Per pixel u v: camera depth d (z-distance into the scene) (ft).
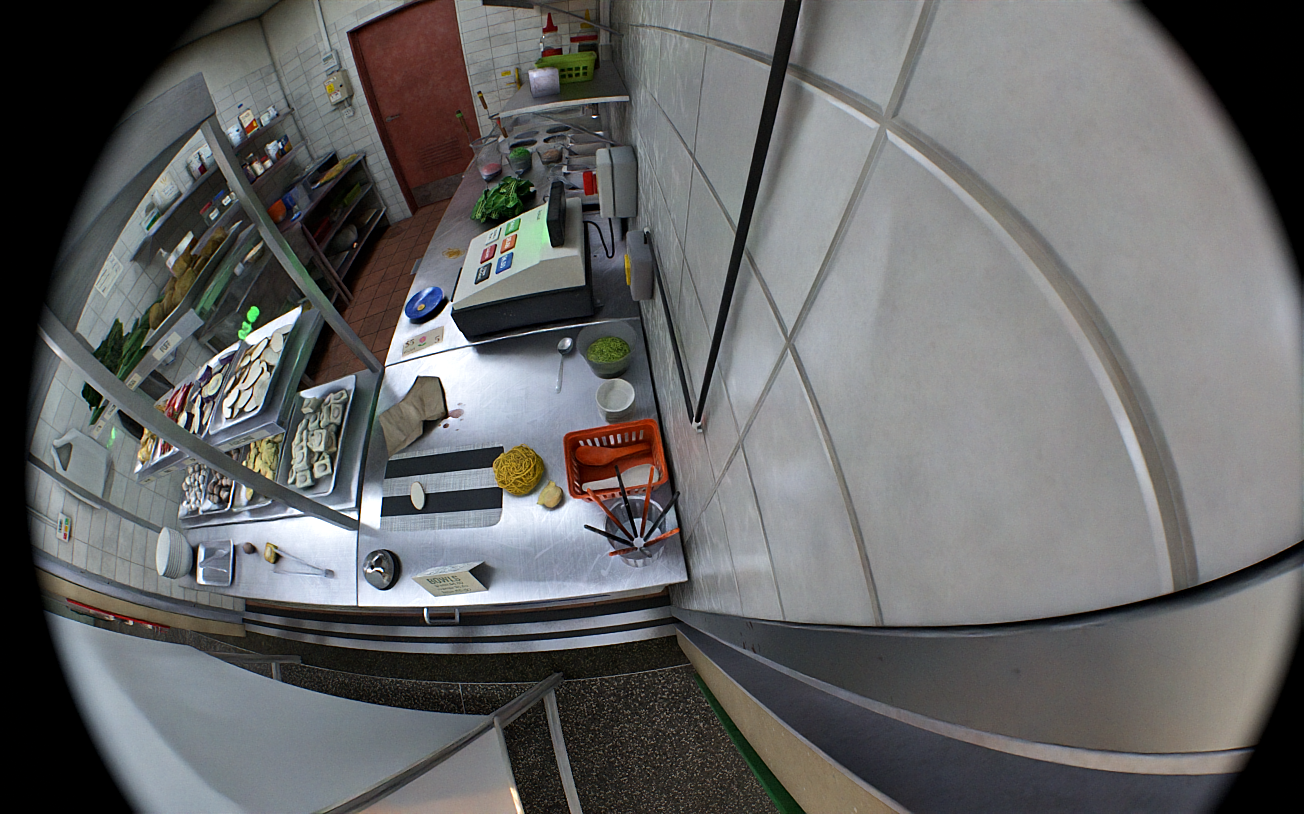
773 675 1.056
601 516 2.158
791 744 0.629
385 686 3.628
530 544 2.057
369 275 6.947
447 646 4.035
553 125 4.818
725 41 0.380
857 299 0.324
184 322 0.580
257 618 3.464
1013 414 0.174
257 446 1.921
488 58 4.621
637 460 2.308
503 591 1.930
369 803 0.622
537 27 4.223
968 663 0.200
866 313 0.315
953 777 0.243
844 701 0.652
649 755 3.719
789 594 0.614
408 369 2.500
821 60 0.222
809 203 0.355
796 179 0.364
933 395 0.250
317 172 5.035
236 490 1.756
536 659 4.137
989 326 0.180
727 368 0.810
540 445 2.313
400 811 1.420
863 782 0.325
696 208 0.812
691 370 1.208
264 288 3.487
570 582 1.989
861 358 0.340
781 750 0.696
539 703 3.894
